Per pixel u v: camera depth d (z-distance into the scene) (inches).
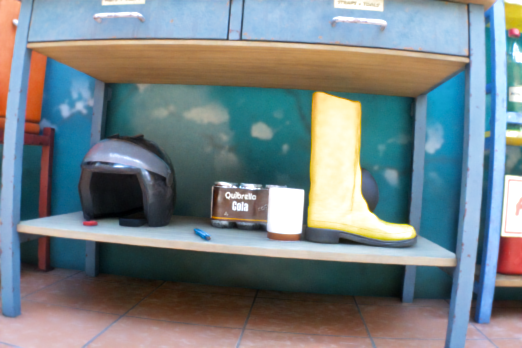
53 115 60.70
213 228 47.78
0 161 61.39
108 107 60.12
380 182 57.86
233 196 48.13
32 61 53.64
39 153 60.91
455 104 57.07
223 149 59.14
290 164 58.60
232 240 40.56
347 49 36.75
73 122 60.50
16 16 48.49
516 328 44.63
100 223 45.00
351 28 36.51
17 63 38.53
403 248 41.30
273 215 42.21
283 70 45.91
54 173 60.78
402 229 41.94
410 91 51.45
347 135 41.81
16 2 47.94
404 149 57.61
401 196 57.70
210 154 59.26
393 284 57.89
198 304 50.36
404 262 37.22
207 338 40.09
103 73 51.25
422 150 54.95
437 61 37.09
